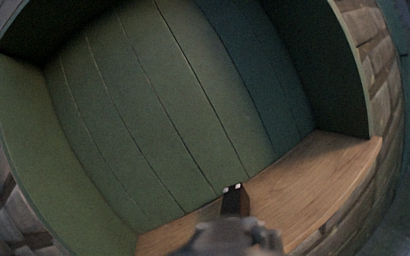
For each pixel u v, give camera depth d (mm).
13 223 119
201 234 95
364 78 221
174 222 391
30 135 187
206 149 384
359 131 273
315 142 391
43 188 173
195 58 355
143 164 361
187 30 344
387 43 263
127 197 362
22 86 184
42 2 121
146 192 370
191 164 382
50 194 184
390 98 284
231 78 376
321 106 379
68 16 220
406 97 344
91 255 185
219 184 401
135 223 373
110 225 304
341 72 261
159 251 295
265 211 286
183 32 343
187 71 356
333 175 255
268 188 346
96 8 267
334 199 206
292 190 295
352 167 233
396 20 330
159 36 334
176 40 343
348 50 214
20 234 123
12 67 147
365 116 241
